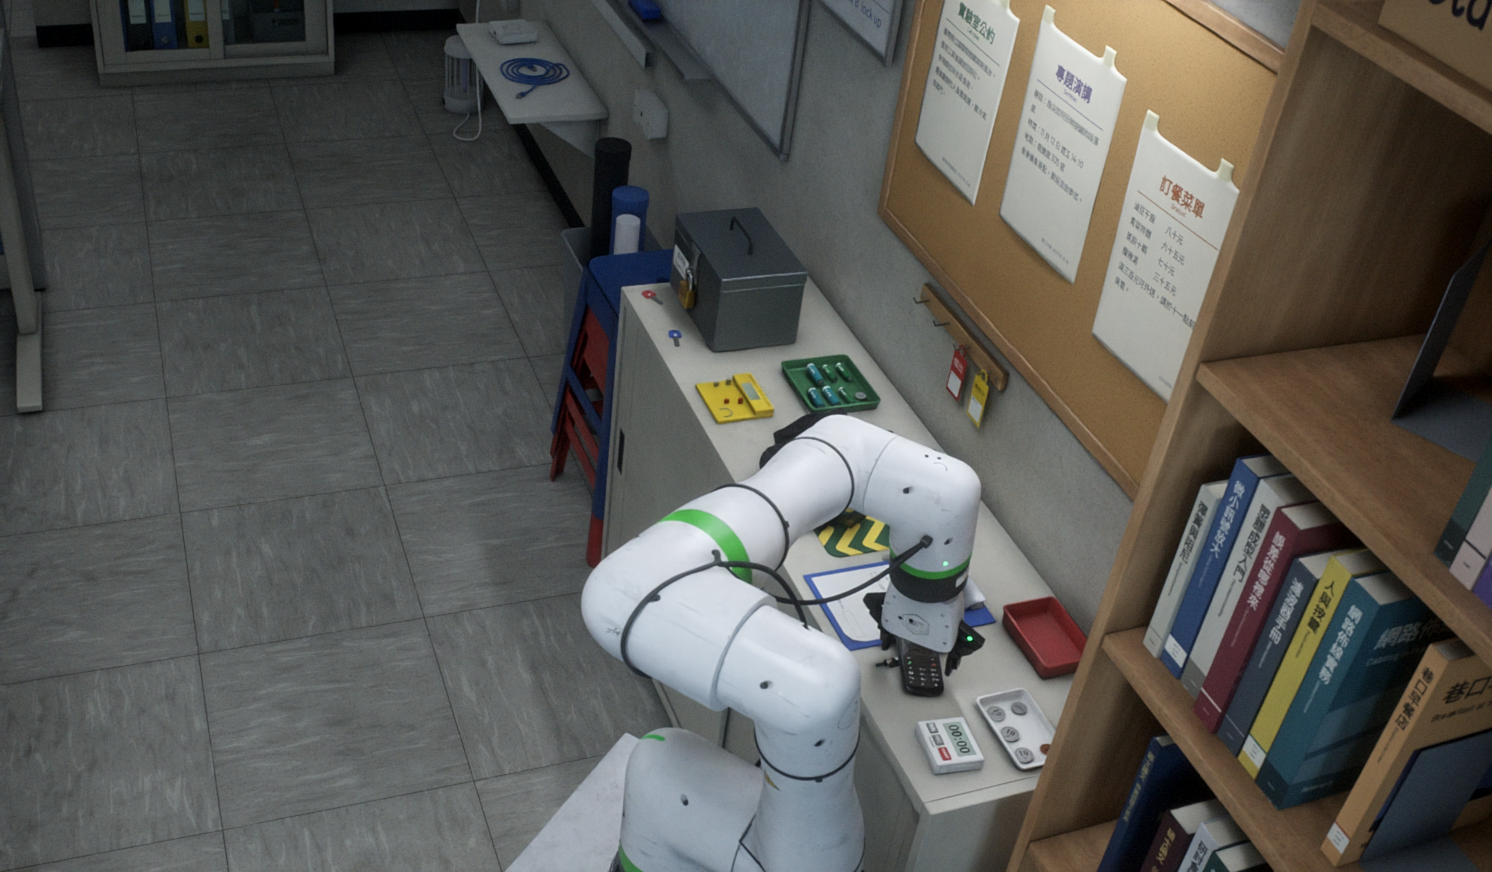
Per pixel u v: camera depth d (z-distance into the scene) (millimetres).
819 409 2472
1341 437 1279
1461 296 1298
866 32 2484
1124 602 1535
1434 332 1272
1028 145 2080
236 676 2861
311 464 3412
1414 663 1307
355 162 4639
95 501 3221
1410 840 1349
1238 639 1396
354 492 3349
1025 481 2229
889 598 1915
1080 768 1698
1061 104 1992
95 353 3665
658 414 2661
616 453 2949
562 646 3033
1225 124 1695
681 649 1405
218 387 3609
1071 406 2067
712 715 2593
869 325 2654
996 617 2132
